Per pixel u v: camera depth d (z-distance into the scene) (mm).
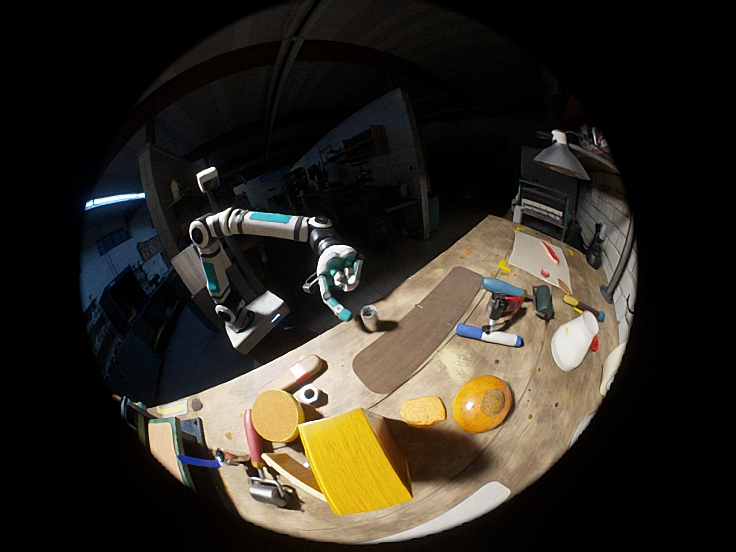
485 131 2466
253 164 5154
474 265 361
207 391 184
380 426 96
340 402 186
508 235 430
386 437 85
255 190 7819
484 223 542
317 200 5131
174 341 1371
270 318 632
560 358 82
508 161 2466
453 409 130
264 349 809
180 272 407
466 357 194
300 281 2066
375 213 2399
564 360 71
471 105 1827
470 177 3866
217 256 421
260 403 153
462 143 3352
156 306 1334
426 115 2875
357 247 2500
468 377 166
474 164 3478
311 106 2198
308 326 1406
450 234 2231
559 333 108
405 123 1373
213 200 479
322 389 208
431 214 2169
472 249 416
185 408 119
